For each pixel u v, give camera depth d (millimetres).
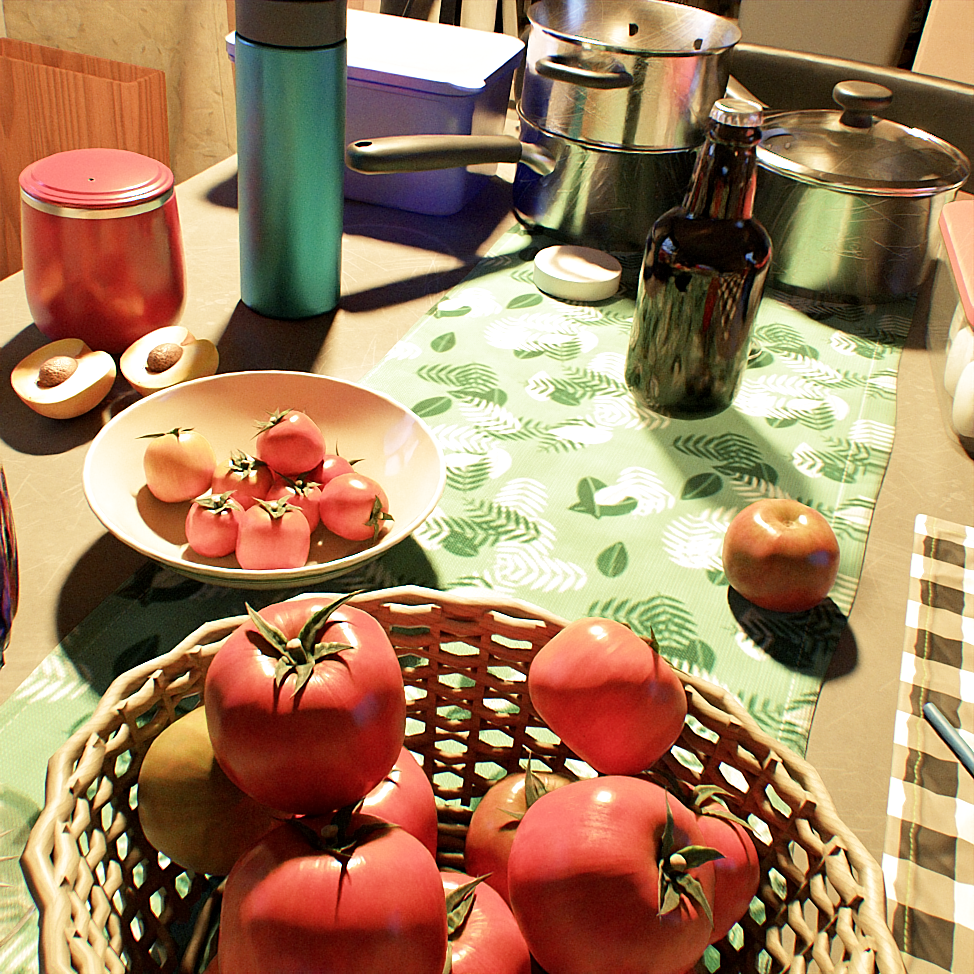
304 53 661
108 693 364
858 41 1785
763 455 660
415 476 561
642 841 296
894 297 844
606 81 795
